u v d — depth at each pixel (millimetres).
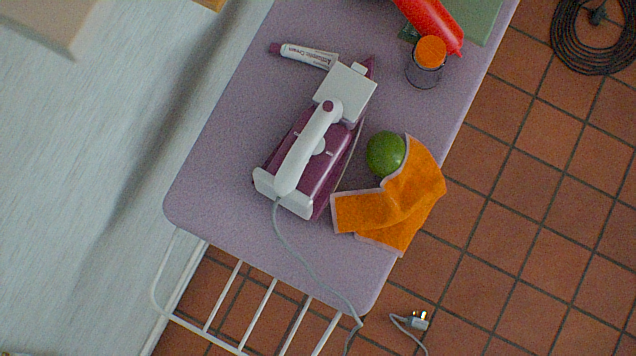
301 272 1334
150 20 1168
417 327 2140
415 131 1387
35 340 1319
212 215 1355
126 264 1625
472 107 2320
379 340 2175
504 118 2313
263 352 2168
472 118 2313
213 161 1375
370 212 1335
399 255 1344
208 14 1395
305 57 1399
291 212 1356
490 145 2295
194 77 1486
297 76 1409
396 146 1318
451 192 2265
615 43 2366
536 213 2252
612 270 2216
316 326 2183
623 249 2229
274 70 1411
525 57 2355
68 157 1118
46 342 1375
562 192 2265
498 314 2190
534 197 2262
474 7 1436
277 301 2198
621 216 2250
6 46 832
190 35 1360
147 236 1677
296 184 1249
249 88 1404
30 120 961
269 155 1377
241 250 1342
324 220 1353
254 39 1426
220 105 1397
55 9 399
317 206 1328
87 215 1291
